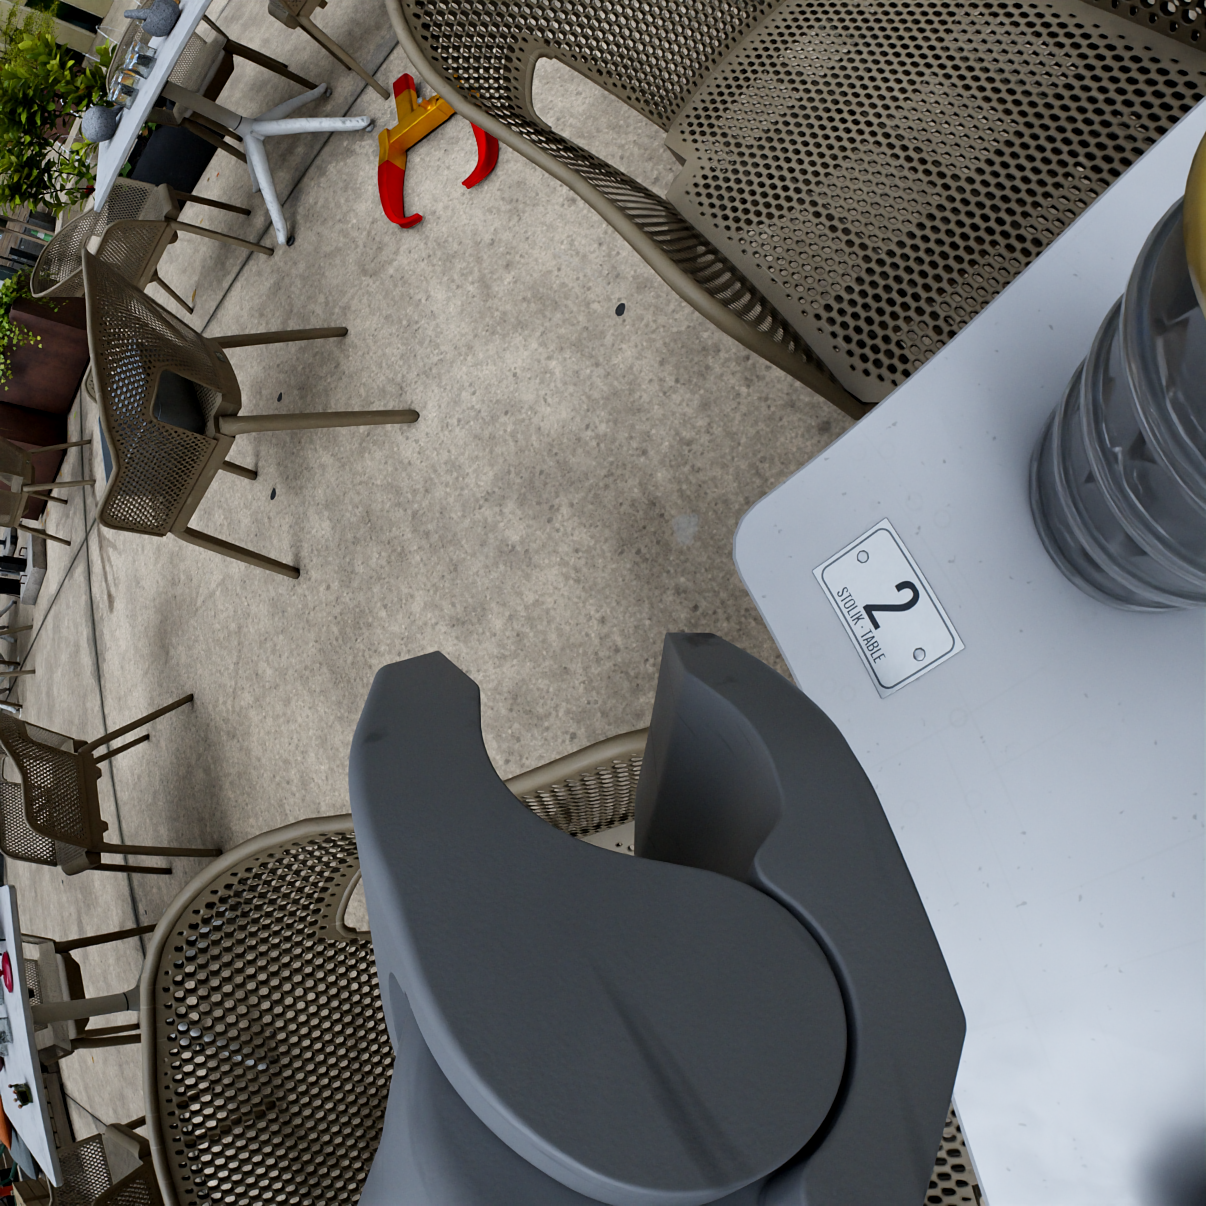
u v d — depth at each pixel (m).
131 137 1.557
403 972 0.061
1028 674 0.102
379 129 1.780
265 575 1.863
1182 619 0.063
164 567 2.537
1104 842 0.068
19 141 2.904
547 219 1.171
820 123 0.369
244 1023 1.504
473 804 0.081
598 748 0.313
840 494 0.170
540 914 0.061
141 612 2.676
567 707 0.968
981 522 0.123
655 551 0.889
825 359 0.375
